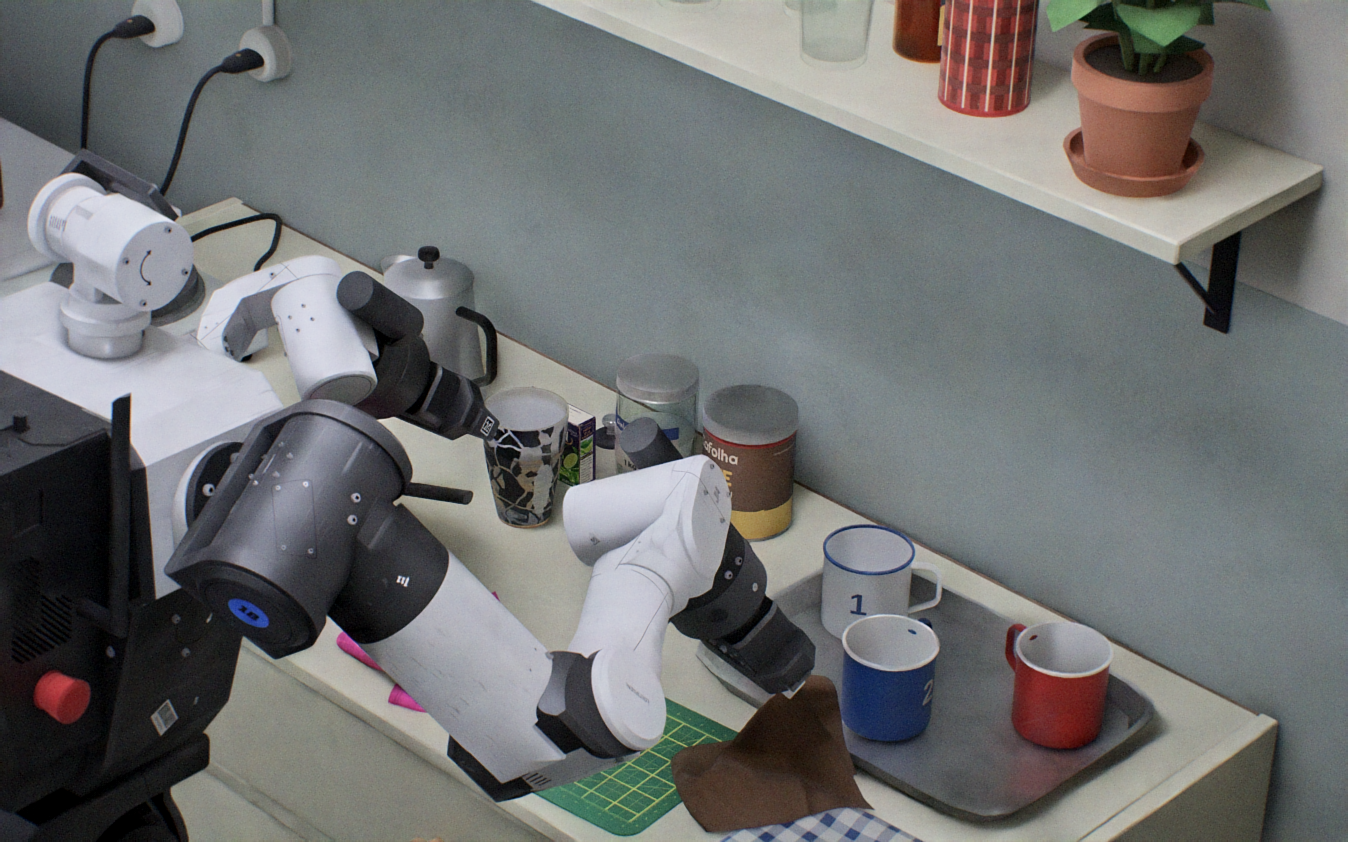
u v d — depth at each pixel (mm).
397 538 2148
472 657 2187
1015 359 2888
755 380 3144
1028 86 2644
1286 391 2681
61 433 2137
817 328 3056
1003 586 2981
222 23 3560
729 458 2993
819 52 2743
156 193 2222
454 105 3323
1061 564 2937
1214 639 2836
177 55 3642
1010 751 2751
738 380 3161
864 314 3004
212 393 2214
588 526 2501
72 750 2235
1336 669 2749
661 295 3198
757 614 2583
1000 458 2944
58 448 2121
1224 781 2768
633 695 2275
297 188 3569
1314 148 2575
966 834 2651
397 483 2163
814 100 2667
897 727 2744
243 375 2241
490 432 2880
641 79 3108
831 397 3076
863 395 3043
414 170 3409
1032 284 2841
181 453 2173
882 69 2716
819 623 2915
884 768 2690
